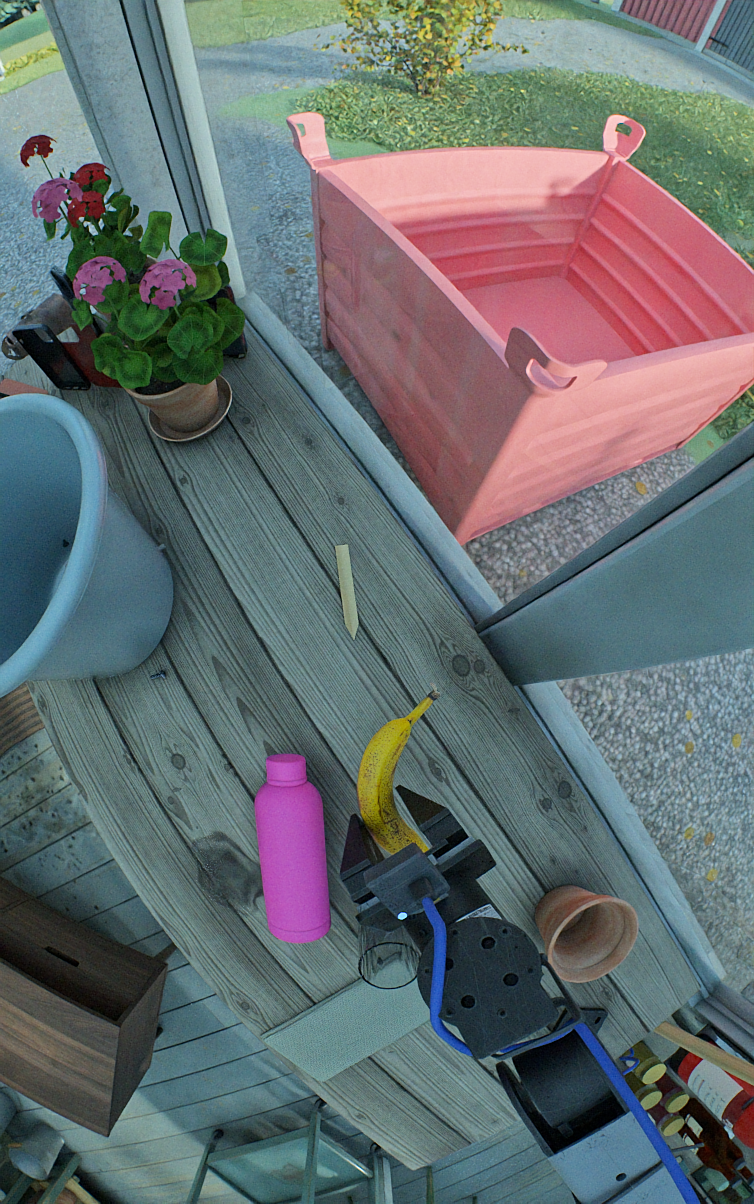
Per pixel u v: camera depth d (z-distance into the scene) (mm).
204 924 448
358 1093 386
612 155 1006
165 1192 727
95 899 1111
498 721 528
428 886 210
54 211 265
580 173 1087
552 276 1653
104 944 907
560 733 727
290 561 562
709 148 2164
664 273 1193
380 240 816
